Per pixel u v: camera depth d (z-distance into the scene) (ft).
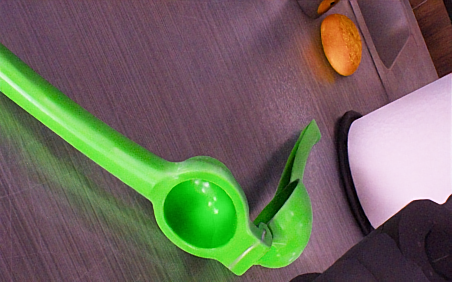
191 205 0.808
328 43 1.550
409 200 1.286
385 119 1.367
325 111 1.458
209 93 0.995
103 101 0.755
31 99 0.585
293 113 1.279
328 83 1.547
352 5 2.016
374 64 2.028
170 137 0.856
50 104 0.592
